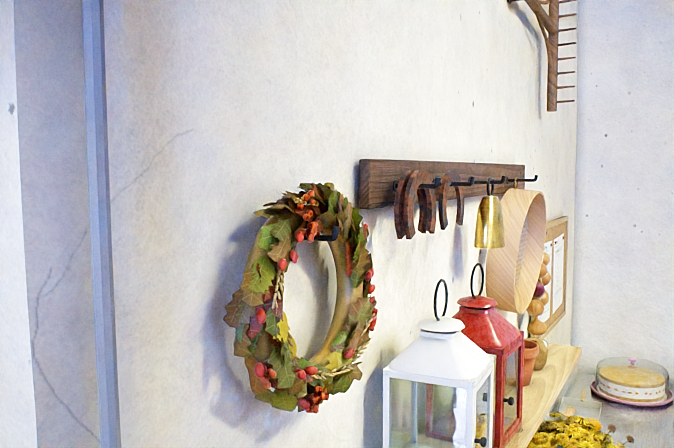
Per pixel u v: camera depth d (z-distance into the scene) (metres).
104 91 0.513
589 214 2.799
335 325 0.841
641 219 2.687
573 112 2.697
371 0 0.987
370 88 0.994
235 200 0.712
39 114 0.513
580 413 2.363
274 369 0.672
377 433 1.063
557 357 1.677
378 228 1.037
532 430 1.211
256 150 0.741
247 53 0.717
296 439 0.841
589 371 2.853
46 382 0.528
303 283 0.842
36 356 0.521
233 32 0.695
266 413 0.778
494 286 1.536
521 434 1.185
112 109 0.561
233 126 0.702
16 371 0.537
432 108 1.232
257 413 0.761
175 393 0.639
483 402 1.000
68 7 0.524
